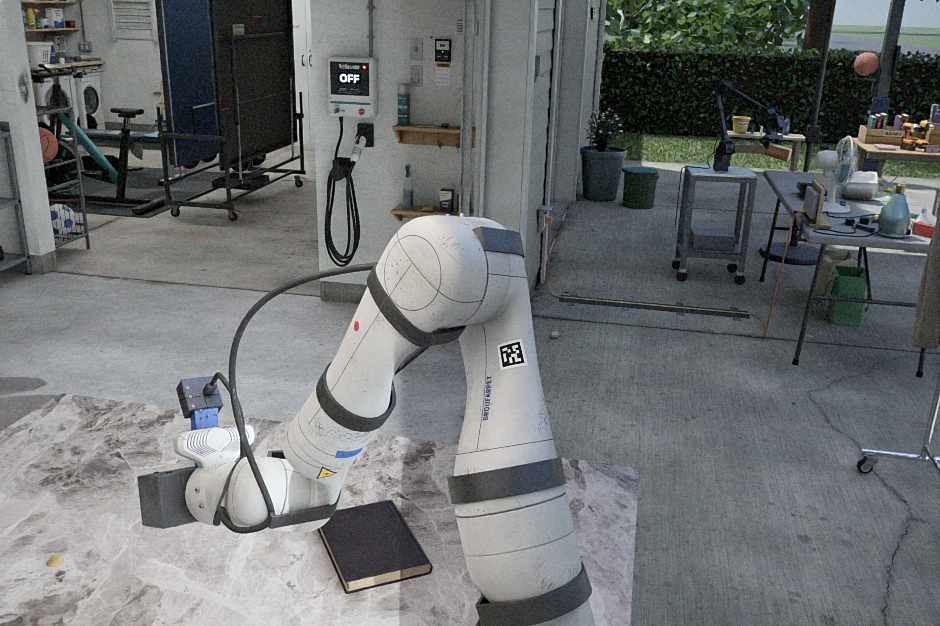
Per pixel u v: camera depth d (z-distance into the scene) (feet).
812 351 15.464
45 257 18.414
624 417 12.779
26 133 17.493
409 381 13.775
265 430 5.972
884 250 22.189
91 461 5.515
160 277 18.452
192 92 23.353
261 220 23.364
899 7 29.284
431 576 4.509
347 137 16.085
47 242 18.433
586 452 11.749
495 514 2.163
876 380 14.321
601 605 4.328
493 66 13.590
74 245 20.583
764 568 9.417
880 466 11.607
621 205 26.341
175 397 13.000
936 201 22.145
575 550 2.230
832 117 39.523
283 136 26.399
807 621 8.619
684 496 10.760
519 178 14.101
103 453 5.615
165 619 4.144
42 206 18.171
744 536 9.979
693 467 11.445
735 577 9.254
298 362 14.369
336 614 4.211
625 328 16.306
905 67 38.310
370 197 16.389
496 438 2.228
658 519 10.261
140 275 18.545
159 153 32.654
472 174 15.853
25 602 4.231
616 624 4.198
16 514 4.937
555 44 17.037
